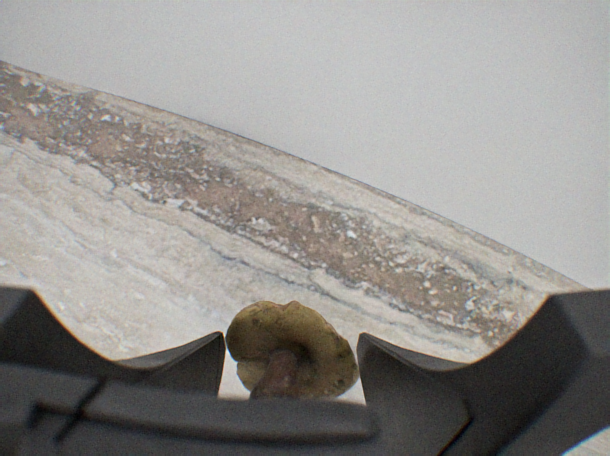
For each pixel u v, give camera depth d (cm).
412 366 8.4
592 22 9.2
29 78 30.2
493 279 27.7
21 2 19.9
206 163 28.7
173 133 29.2
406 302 26.8
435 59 14.3
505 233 26.5
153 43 20.4
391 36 14.1
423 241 28.2
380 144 22.9
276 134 27.0
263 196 28.2
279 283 26.6
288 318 13.0
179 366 8.7
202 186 28.1
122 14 18.0
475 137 18.1
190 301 25.8
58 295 25.0
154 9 17.0
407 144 21.6
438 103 17.0
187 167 28.5
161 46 20.5
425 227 28.5
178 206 27.6
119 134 28.9
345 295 26.7
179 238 27.0
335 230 27.9
